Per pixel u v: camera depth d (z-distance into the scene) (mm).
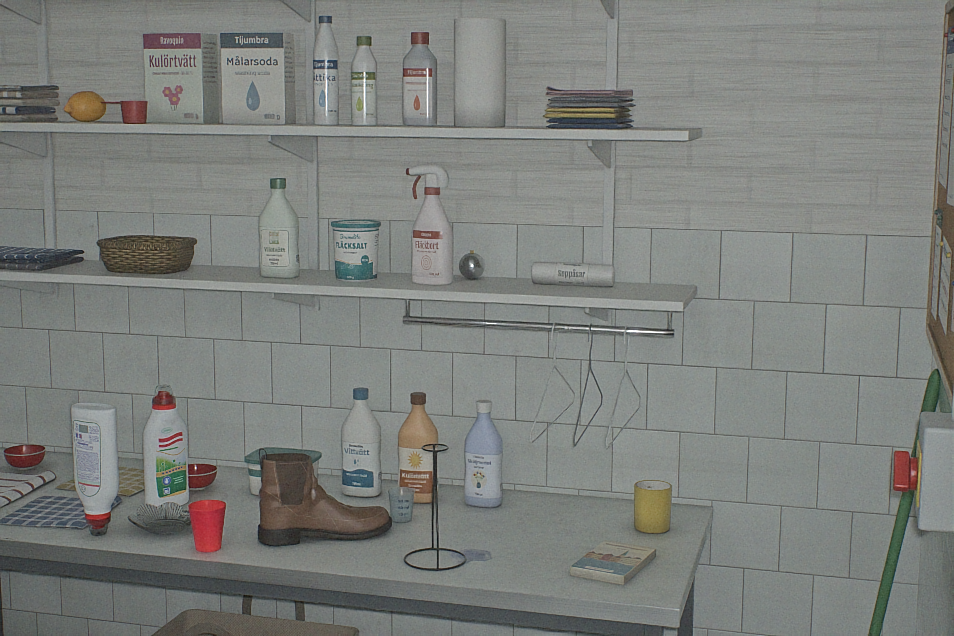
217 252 3240
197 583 2700
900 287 2837
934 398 2594
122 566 2690
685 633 3016
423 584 2523
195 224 3244
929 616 2565
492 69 2807
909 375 2860
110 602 3472
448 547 2724
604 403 3045
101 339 3360
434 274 2898
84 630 3506
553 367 2800
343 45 3082
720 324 2949
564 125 2742
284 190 2995
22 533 2796
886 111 2795
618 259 2986
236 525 2856
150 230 3278
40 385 3427
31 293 3393
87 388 3392
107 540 2755
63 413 3422
